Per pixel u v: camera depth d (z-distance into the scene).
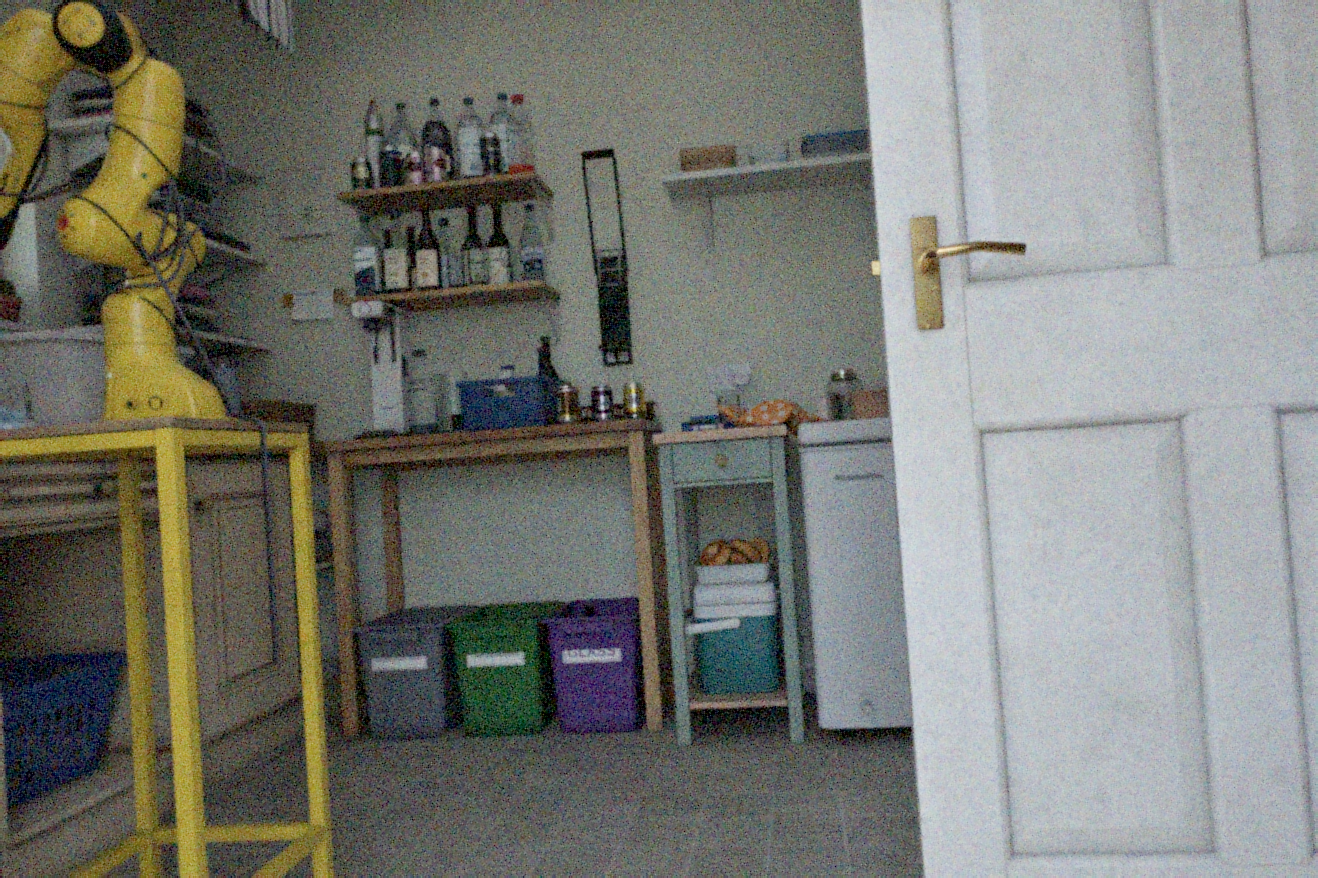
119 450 1.871
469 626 2.861
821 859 1.864
